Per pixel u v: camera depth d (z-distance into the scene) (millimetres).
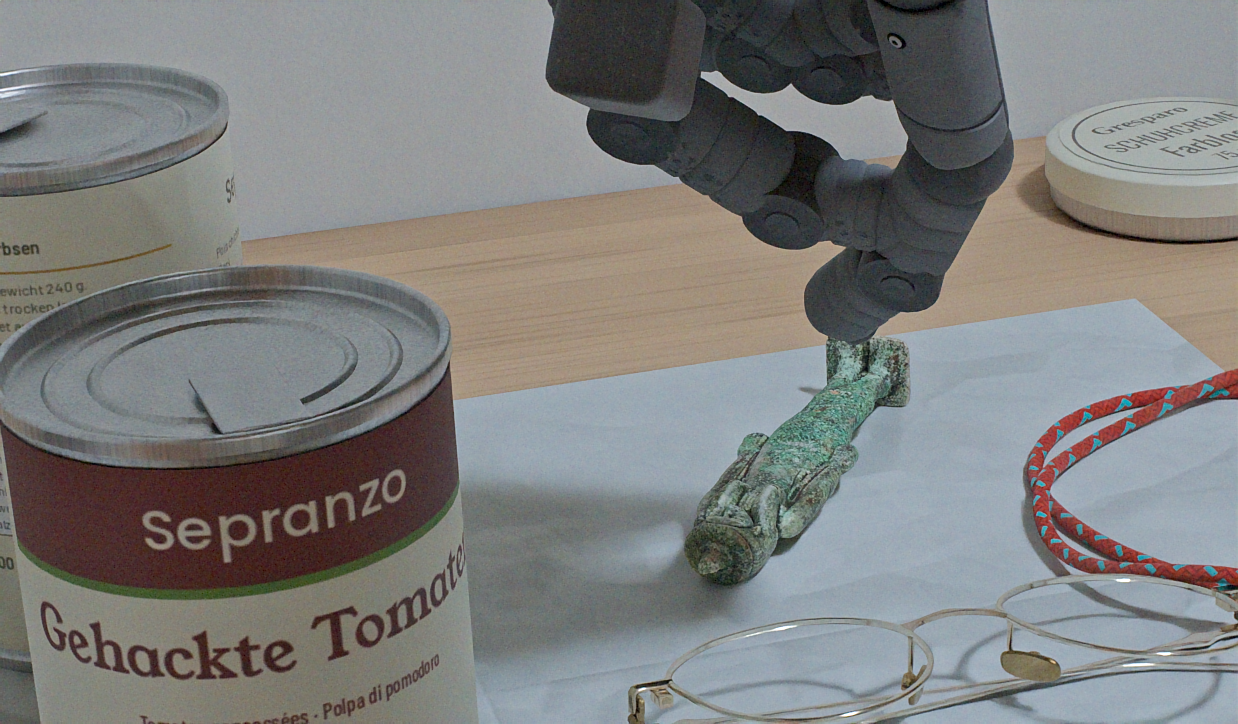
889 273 522
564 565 612
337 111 817
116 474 416
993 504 629
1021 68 865
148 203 546
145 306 475
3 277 543
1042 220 801
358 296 473
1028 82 868
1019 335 720
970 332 724
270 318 465
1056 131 812
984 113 482
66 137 566
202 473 414
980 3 465
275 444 414
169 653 427
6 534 566
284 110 813
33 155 556
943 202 500
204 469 414
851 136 860
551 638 581
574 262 789
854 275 530
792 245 523
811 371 705
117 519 420
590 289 769
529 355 727
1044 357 706
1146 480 636
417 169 829
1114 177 776
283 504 419
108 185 540
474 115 828
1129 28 869
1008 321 729
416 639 442
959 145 485
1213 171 771
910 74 473
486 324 749
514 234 813
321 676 431
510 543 623
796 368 707
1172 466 642
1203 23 875
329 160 822
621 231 811
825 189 514
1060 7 861
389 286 468
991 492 635
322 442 418
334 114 817
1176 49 876
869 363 678
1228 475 636
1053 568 598
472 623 589
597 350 728
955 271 767
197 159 555
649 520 630
